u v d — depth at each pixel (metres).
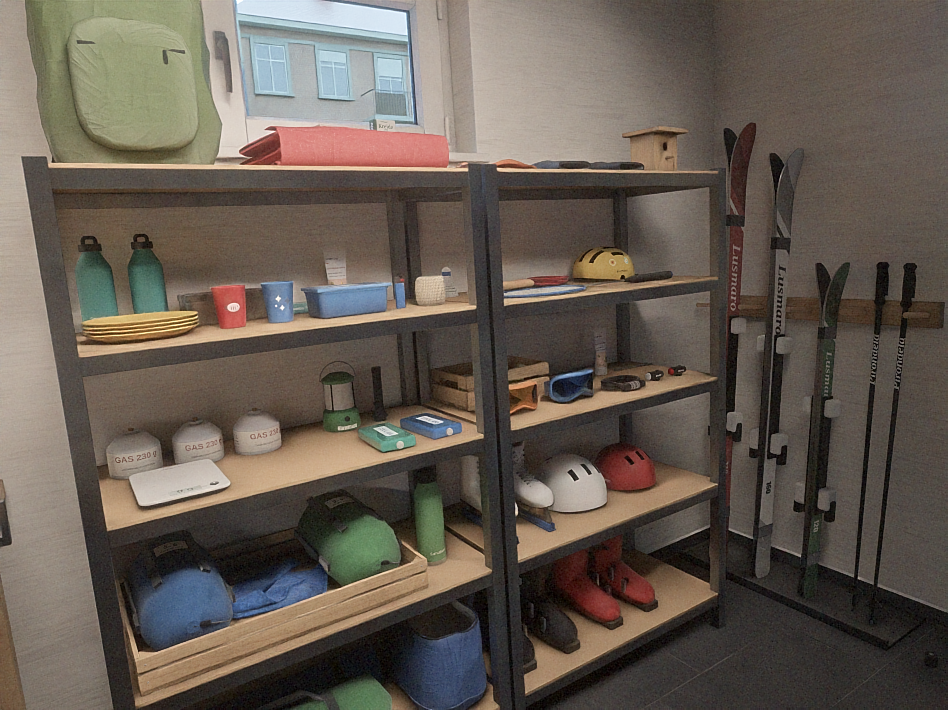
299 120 1.857
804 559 2.350
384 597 1.542
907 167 2.082
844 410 2.359
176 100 1.255
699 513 2.852
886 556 2.306
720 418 2.128
